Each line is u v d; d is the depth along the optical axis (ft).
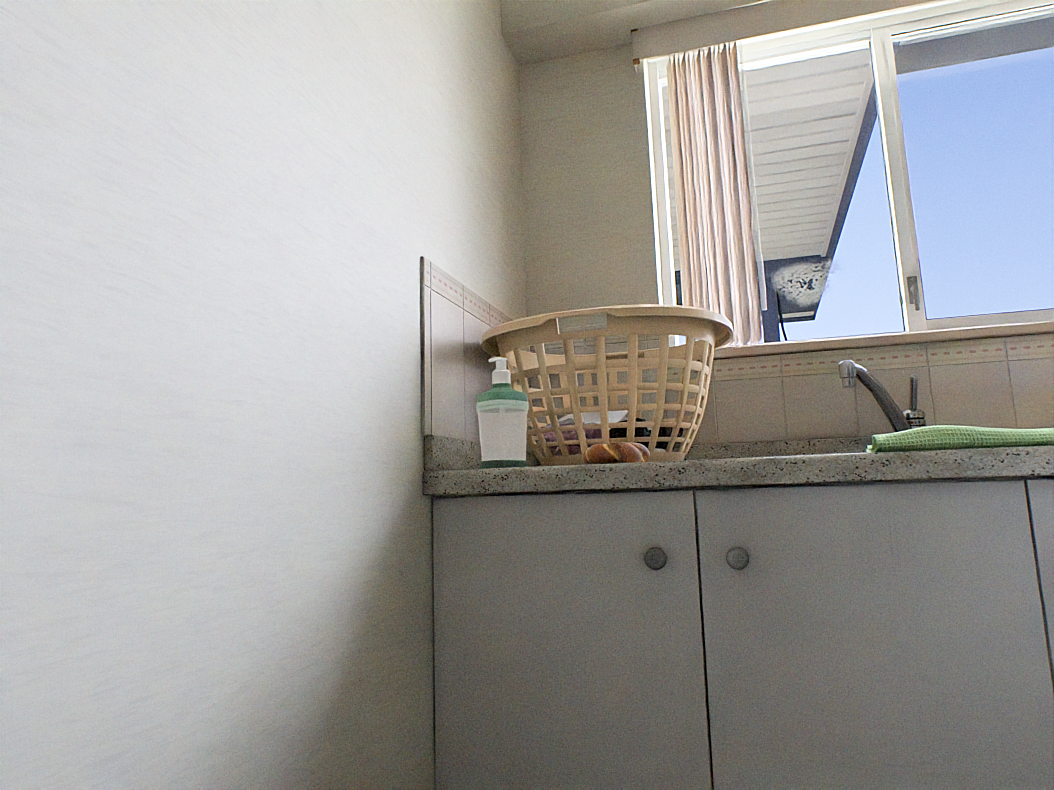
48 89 1.883
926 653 3.141
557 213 6.119
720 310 5.538
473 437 4.603
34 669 1.734
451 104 4.733
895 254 5.680
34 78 1.847
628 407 4.102
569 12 5.809
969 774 3.030
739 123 5.858
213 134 2.488
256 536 2.555
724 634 3.403
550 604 3.673
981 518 3.151
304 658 2.769
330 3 3.319
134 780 1.984
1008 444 3.122
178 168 2.316
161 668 2.102
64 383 1.868
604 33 5.997
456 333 4.455
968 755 3.041
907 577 3.205
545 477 3.676
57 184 1.889
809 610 3.307
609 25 5.894
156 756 2.061
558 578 3.680
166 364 2.209
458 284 4.546
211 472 2.363
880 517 3.273
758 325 5.542
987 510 3.148
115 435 2.009
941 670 3.114
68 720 1.809
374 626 3.293
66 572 1.834
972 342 5.000
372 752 3.191
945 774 3.056
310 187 3.051
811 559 3.335
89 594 1.893
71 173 1.932
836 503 3.337
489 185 5.371
